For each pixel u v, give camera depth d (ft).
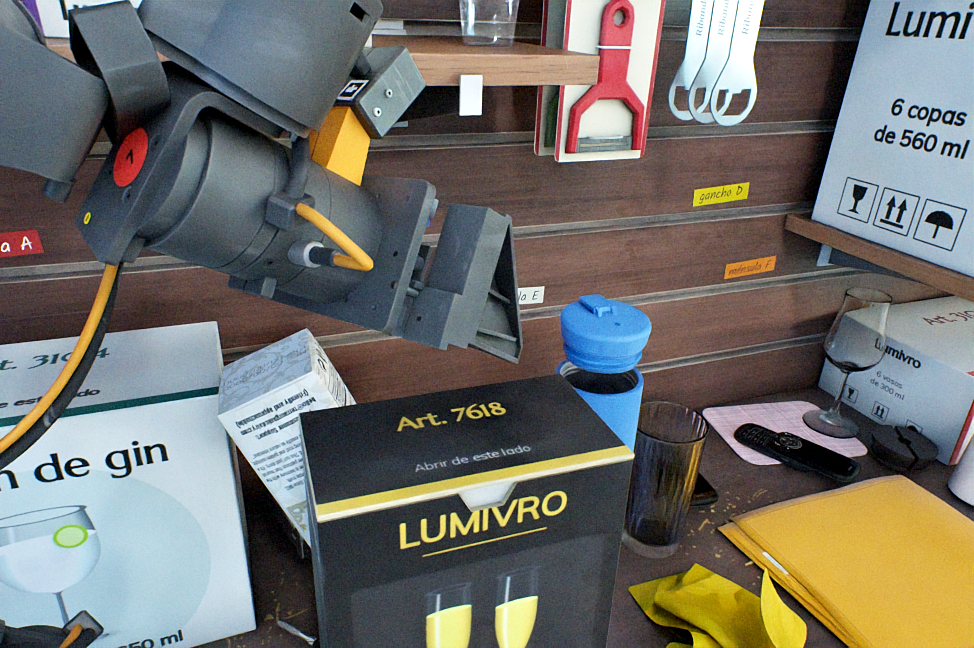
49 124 0.734
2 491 1.450
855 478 2.549
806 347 3.070
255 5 0.774
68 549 1.557
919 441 2.644
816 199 2.588
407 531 1.104
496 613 1.257
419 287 1.040
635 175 2.365
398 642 1.202
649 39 1.814
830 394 3.115
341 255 0.884
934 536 2.231
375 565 1.111
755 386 3.053
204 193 0.821
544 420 1.297
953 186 2.110
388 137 2.042
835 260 2.846
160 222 0.825
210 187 0.824
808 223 2.590
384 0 1.845
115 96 0.750
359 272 1.037
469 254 1.027
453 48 1.451
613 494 1.232
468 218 1.044
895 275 2.606
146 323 1.962
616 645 1.839
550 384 1.425
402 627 1.190
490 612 1.251
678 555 2.151
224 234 0.867
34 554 1.533
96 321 1.013
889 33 2.244
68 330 1.894
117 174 0.855
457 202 2.160
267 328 2.100
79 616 1.250
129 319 1.940
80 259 1.832
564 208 2.314
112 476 1.523
